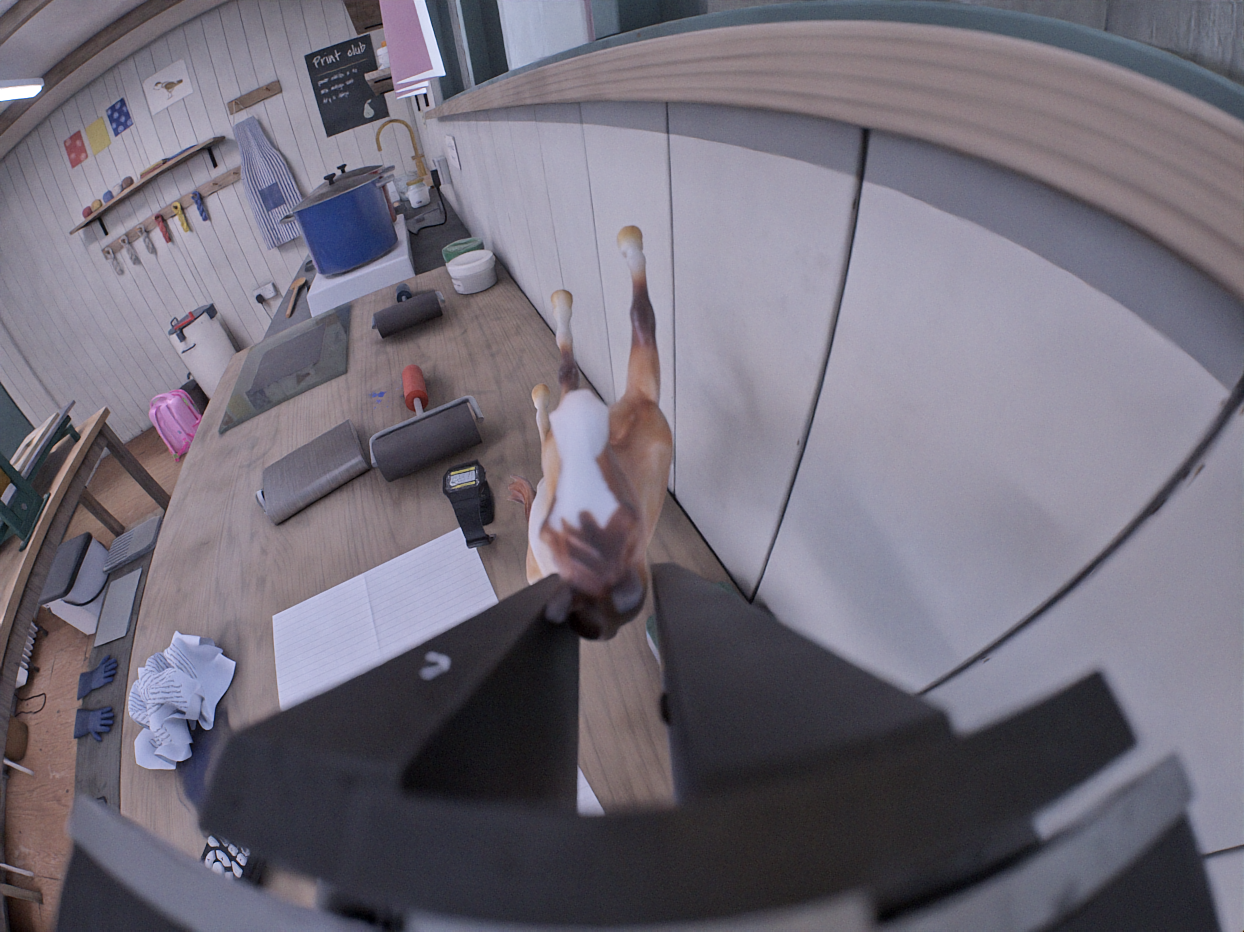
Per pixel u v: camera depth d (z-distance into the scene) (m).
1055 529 0.087
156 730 0.205
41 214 1.058
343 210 0.790
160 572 0.360
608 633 0.090
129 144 1.246
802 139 0.121
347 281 0.872
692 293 0.233
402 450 0.393
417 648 0.054
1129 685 0.064
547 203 0.407
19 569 0.525
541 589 0.094
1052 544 0.089
